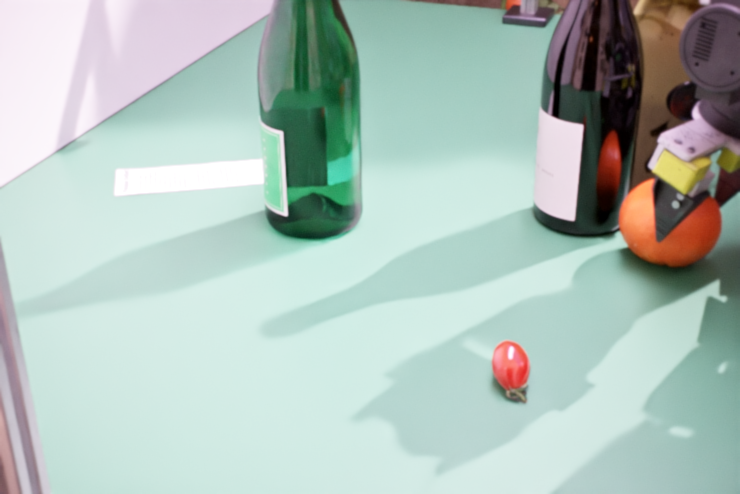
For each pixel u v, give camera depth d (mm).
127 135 1123
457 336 782
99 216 958
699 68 703
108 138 1117
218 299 831
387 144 1095
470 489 637
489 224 937
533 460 660
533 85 1243
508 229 928
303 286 847
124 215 960
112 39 1152
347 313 811
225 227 937
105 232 931
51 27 1049
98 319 807
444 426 690
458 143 1095
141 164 1057
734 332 783
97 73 1135
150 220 950
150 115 1172
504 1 2030
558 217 910
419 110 1177
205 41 1348
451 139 1105
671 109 912
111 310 818
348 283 850
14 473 470
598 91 847
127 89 1195
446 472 651
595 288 840
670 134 756
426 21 1469
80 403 715
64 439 682
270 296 834
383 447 672
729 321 796
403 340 778
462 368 746
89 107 1131
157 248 905
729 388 723
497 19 1474
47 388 731
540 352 763
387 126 1138
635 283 846
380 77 1272
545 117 887
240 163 1056
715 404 707
